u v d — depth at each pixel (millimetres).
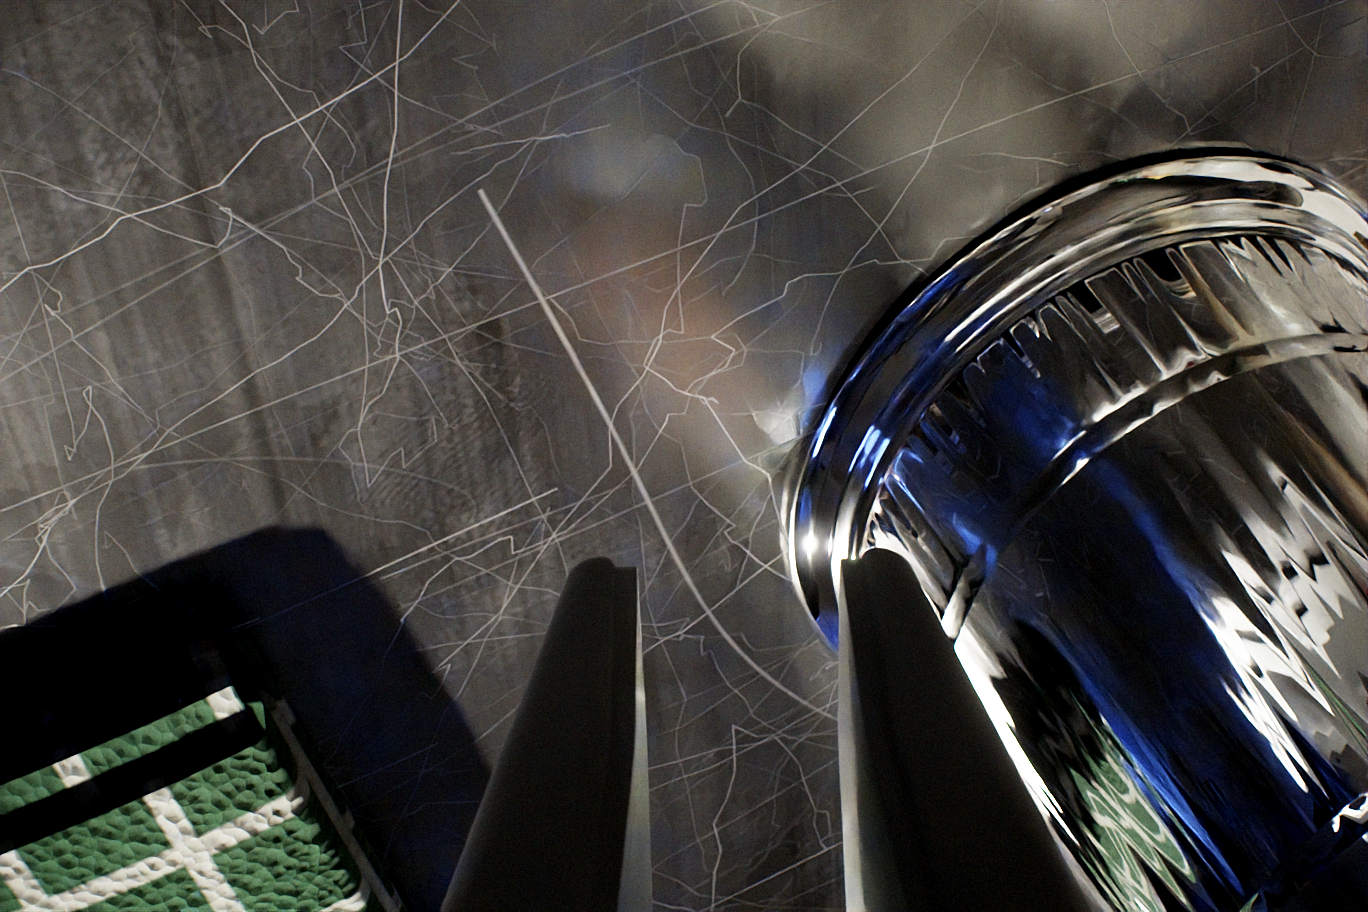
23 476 272
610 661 92
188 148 251
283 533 293
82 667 296
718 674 342
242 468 284
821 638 341
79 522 280
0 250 251
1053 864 80
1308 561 263
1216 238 303
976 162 294
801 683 351
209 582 294
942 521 300
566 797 84
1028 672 284
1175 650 266
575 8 257
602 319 289
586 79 264
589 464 305
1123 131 299
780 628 341
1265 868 249
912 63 279
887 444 308
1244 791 254
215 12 241
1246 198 307
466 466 297
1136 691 269
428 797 338
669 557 322
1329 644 255
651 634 331
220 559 292
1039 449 290
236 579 296
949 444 301
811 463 315
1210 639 263
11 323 258
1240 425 278
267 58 247
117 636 295
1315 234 311
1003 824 82
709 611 332
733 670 343
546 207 274
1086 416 287
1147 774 265
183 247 259
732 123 276
